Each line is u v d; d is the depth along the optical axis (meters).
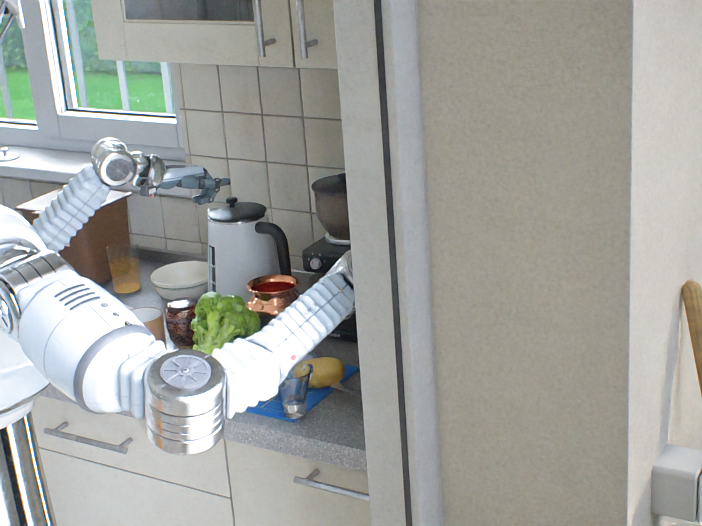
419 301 1.320
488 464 1.383
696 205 1.417
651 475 1.378
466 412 1.374
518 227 1.261
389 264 1.294
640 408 1.304
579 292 1.249
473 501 1.412
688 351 1.466
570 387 1.293
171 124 2.774
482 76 1.224
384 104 1.229
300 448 1.939
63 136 2.966
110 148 2.044
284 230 2.575
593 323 1.253
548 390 1.308
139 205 2.769
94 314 1.391
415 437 1.355
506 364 1.325
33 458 1.703
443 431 1.400
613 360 1.255
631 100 1.152
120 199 2.656
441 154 1.279
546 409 1.318
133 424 2.188
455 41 1.227
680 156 1.329
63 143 3.005
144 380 1.336
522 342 1.305
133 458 2.219
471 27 1.212
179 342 2.273
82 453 2.290
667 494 1.376
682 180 1.348
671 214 1.324
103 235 2.629
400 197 1.258
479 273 1.304
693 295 1.388
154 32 2.140
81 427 2.266
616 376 1.259
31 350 1.418
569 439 1.315
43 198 2.693
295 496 2.037
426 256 1.323
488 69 1.218
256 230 2.328
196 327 2.174
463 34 1.219
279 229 2.298
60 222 2.055
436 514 1.428
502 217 1.266
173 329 2.263
